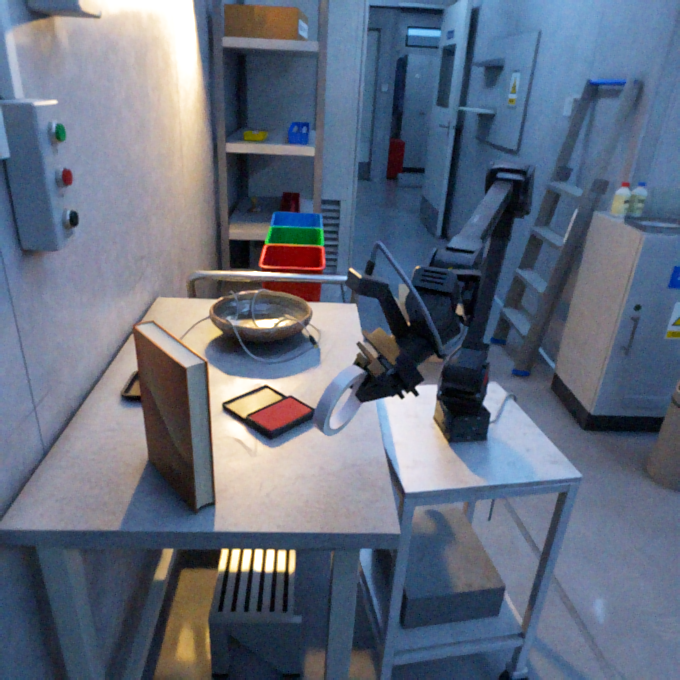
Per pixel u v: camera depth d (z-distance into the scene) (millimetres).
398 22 7665
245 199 3199
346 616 888
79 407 1031
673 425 2109
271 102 3153
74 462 878
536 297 3353
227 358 1223
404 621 1286
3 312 761
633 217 2252
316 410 713
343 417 779
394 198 7313
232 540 769
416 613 1280
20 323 807
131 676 1207
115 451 908
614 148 2450
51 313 905
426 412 1286
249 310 1395
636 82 2334
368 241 5273
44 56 853
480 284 787
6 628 794
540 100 3372
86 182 1031
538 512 2003
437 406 1235
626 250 2196
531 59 3471
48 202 772
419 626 1303
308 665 1440
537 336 2847
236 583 1414
